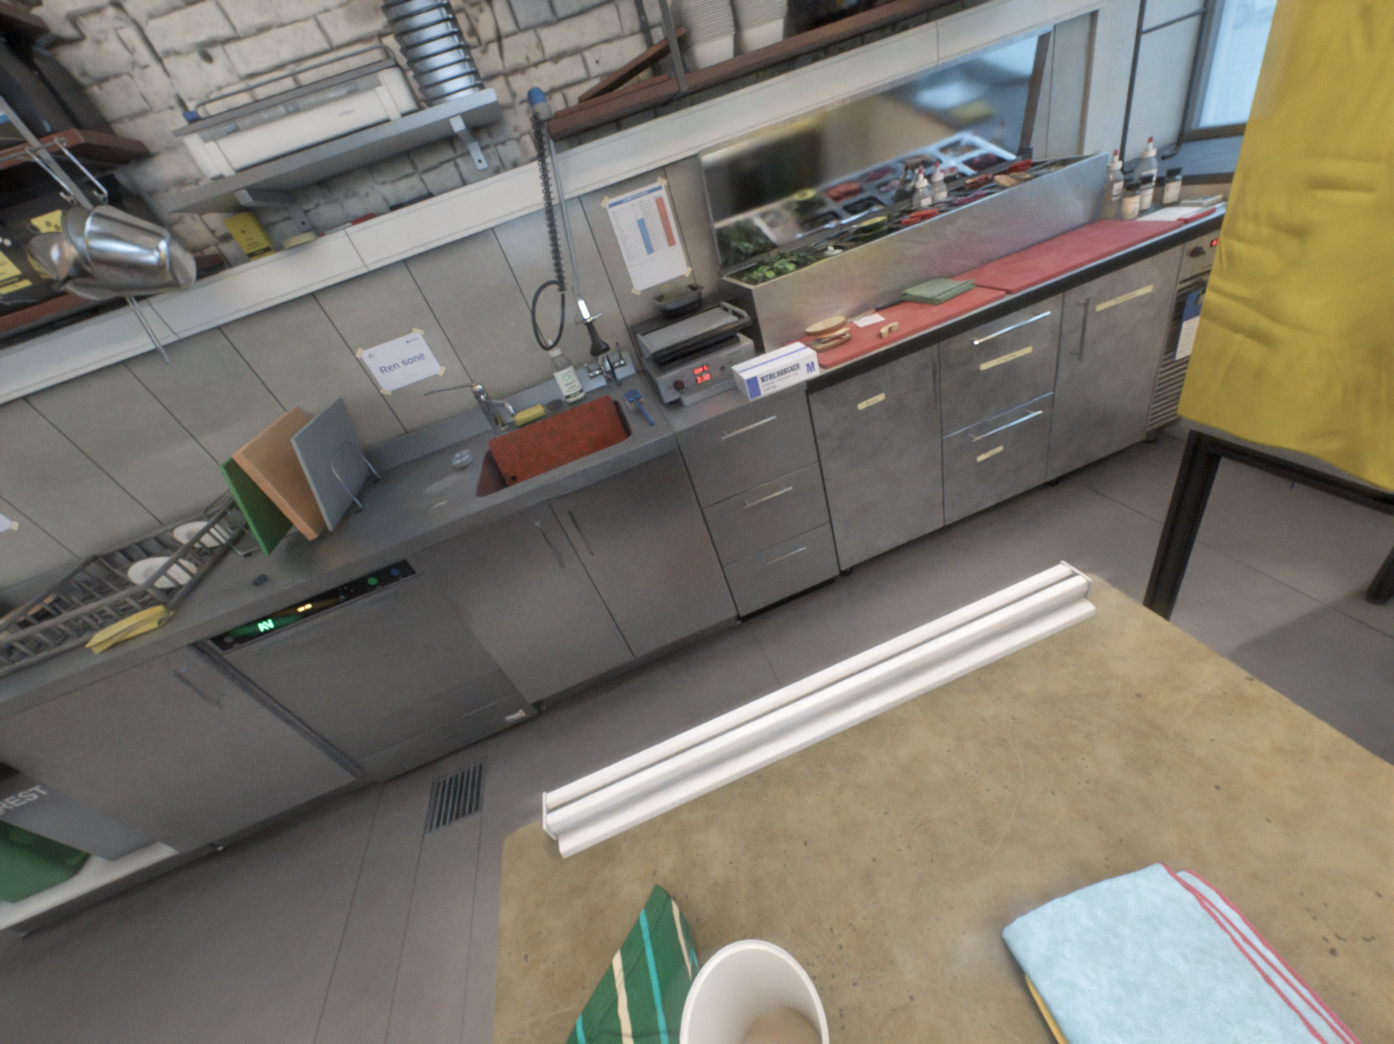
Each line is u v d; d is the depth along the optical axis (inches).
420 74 51.09
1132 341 68.33
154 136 54.26
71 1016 59.42
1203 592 60.95
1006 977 12.86
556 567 61.26
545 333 73.23
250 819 67.40
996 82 70.18
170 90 53.10
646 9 59.82
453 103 50.45
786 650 71.68
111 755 57.62
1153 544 68.25
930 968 13.39
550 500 56.87
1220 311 29.17
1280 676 51.60
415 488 65.75
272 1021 52.94
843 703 19.35
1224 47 78.61
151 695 55.45
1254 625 56.26
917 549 79.86
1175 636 18.39
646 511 60.84
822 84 65.80
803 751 18.95
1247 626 56.39
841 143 68.80
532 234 67.05
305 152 49.32
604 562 62.74
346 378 69.33
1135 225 65.04
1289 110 23.52
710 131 65.02
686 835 17.78
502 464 69.98
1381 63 20.62
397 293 66.25
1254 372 28.66
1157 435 84.81
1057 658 19.00
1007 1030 12.16
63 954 66.21
